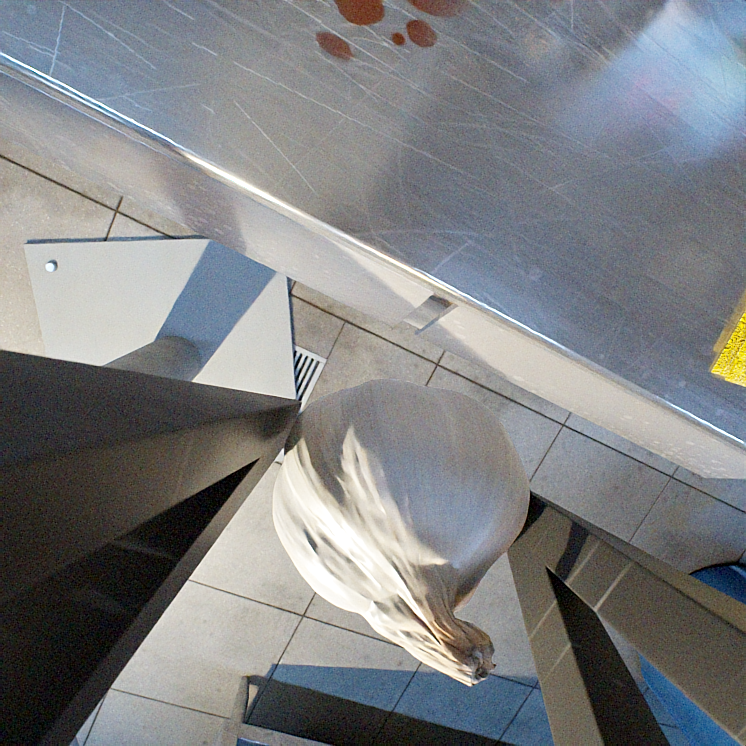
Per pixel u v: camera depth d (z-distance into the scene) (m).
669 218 0.185
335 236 0.173
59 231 0.868
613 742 0.051
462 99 0.164
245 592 1.109
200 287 0.915
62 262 0.870
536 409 1.094
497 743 1.343
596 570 0.061
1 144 0.821
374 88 0.159
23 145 0.230
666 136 0.177
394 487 0.061
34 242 0.867
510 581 1.206
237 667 1.157
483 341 0.259
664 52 0.169
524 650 1.269
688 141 0.178
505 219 0.176
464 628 0.062
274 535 1.082
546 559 0.072
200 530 0.056
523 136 0.170
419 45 0.158
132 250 0.882
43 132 0.212
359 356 1.005
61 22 0.143
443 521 0.062
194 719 1.179
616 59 0.167
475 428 0.069
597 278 0.187
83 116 0.190
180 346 0.879
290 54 0.153
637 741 0.052
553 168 0.174
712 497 1.230
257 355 0.962
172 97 0.152
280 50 0.153
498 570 1.192
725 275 0.194
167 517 0.056
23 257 0.870
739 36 0.171
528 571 0.076
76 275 0.879
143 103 0.151
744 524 1.267
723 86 0.175
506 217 0.176
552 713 0.060
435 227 0.173
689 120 0.176
